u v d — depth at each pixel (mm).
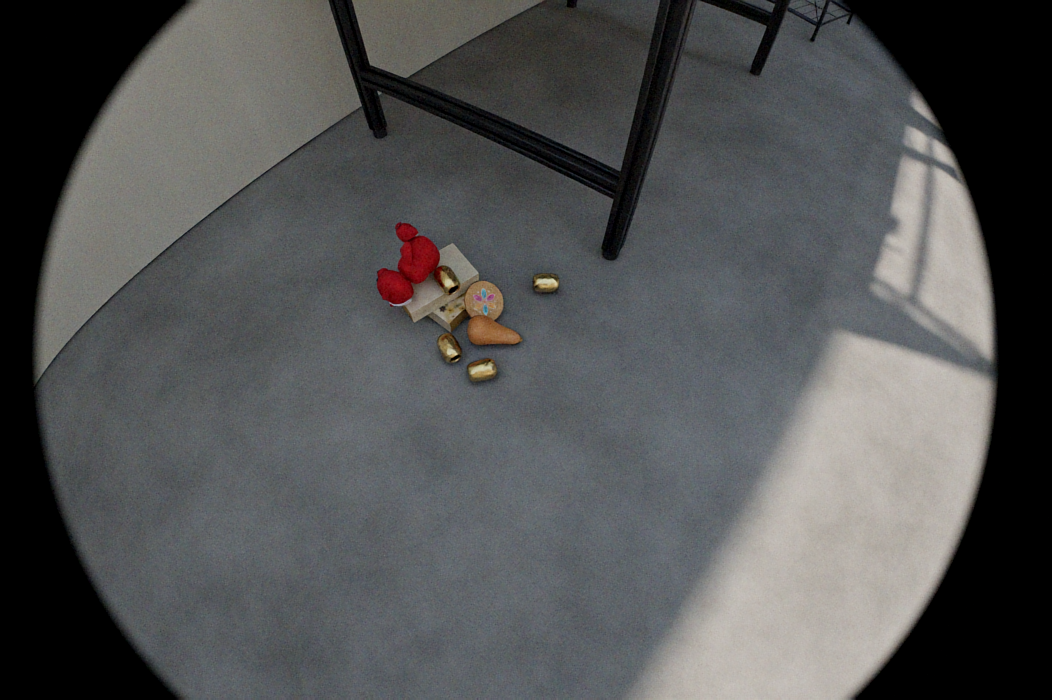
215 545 755
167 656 655
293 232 1098
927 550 716
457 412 871
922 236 1082
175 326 975
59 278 858
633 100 1332
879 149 1253
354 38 992
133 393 897
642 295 992
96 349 951
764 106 1332
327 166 1211
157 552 744
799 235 1073
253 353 938
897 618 664
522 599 718
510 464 823
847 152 1236
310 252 1065
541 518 778
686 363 913
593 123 1276
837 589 702
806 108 1337
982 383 873
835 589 703
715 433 843
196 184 1057
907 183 1183
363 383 902
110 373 920
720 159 1203
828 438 831
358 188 1164
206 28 828
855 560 723
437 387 896
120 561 730
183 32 788
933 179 1203
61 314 908
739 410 863
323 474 818
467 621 703
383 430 856
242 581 727
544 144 912
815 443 828
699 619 695
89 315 987
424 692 652
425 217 1109
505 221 1099
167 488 801
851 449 819
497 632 695
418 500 795
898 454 809
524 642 687
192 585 720
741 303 979
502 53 1471
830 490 785
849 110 1348
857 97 1394
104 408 880
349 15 938
